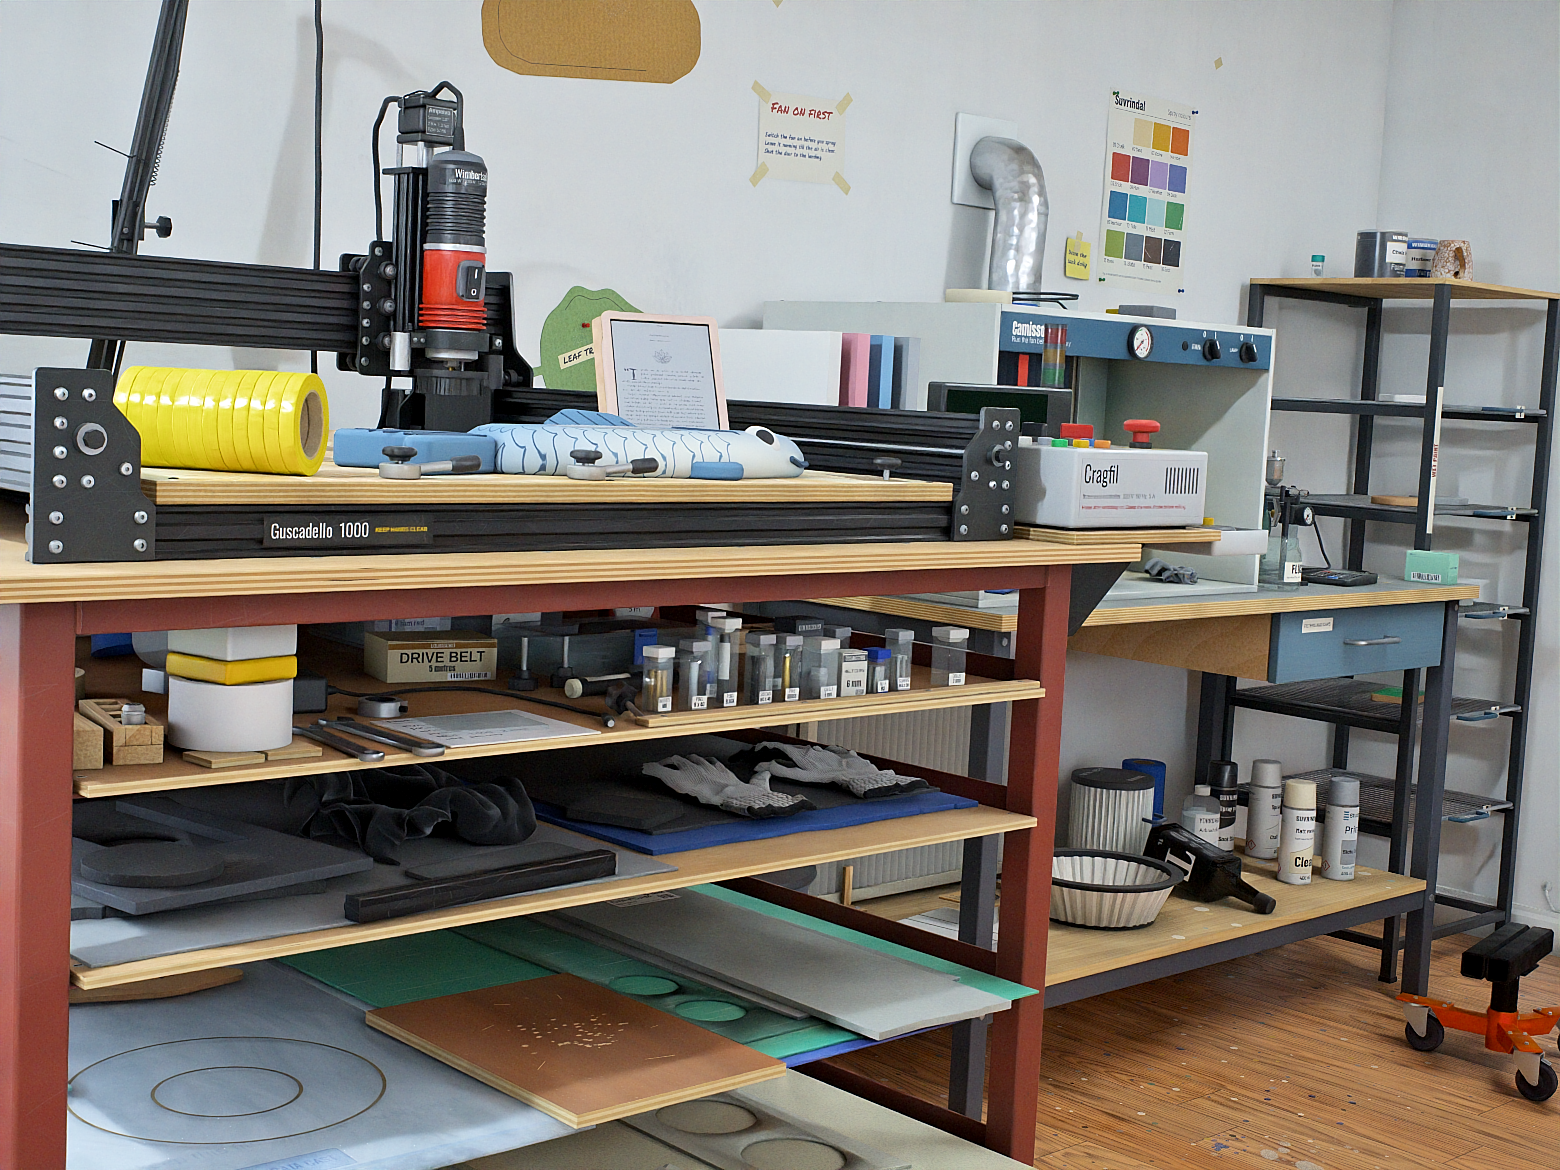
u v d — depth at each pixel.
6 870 1.423
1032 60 4.023
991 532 2.097
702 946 2.180
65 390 1.415
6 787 1.418
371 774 1.926
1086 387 3.899
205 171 2.868
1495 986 3.799
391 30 3.046
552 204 3.277
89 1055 1.806
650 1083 1.762
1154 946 3.557
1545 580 4.645
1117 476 2.155
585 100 3.300
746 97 3.531
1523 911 4.697
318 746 1.614
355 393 3.068
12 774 1.411
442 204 2.530
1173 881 3.660
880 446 2.197
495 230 3.208
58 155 2.724
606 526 1.763
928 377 3.266
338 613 1.563
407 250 2.575
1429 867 4.167
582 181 3.312
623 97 3.351
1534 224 4.639
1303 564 4.865
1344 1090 3.649
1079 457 2.110
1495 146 4.701
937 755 3.840
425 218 2.584
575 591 1.716
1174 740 4.583
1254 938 3.761
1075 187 4.152
